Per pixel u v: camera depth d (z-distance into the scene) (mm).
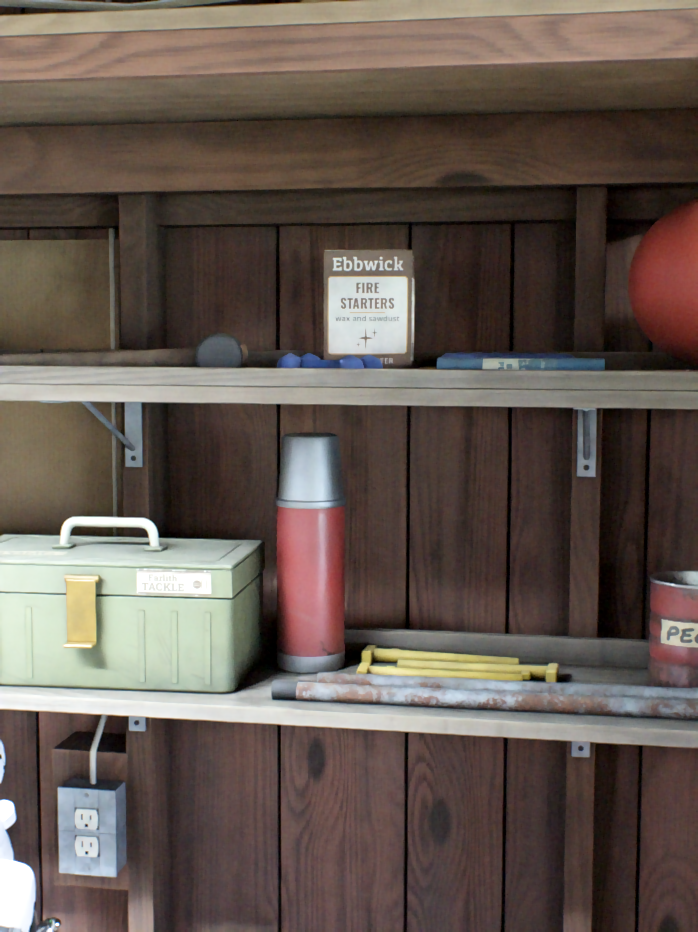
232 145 1758
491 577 1883
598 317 1732
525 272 1835
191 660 1615
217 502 1943
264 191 1779
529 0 1170
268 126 1747
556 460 1852
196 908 2009
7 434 1985
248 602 1695
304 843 1969
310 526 1697
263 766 1969
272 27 1213
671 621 1596
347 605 1923
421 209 1805
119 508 1964
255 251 1898
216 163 1764
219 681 1613
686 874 1872
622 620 1856
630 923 1894
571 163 1681
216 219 1858
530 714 1536
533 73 1434
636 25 1156
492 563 1881
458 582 1892
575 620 1775
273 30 1213
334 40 1204
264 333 1907
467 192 1792
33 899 1101
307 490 1695
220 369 1490
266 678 1693
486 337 1853
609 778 1880
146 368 1505
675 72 1427
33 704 1612
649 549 1839
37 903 2058
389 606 1912
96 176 1795
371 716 1537
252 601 1720
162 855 1960
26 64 1258
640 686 1575
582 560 1766
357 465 1901
